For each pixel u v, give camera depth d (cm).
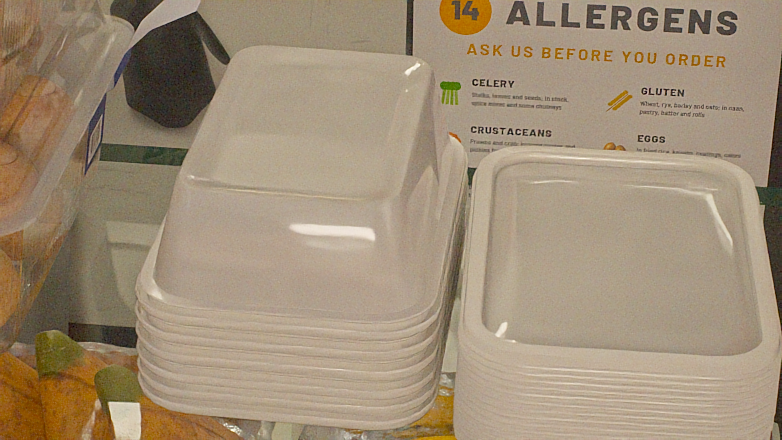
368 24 289.2
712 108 150.1
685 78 149.1
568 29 148.2
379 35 289.8
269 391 77.7
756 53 147.6
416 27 149.3
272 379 77.5
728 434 74.3
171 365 78.0
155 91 292.1
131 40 88.4
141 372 78.8
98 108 90.8
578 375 73.5
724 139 151.2
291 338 76.5
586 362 73.3
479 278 77.9
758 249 80.5
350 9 288.3
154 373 78.1
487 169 86.0
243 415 77.9
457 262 85.6
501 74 150.5
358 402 77.4
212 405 78.4
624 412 74.1
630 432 74.4
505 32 148.8
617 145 152.3
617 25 147.7
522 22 148.3
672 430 74.4
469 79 150.9
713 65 148.4
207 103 295.6
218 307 76.0
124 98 298.8
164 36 288.9
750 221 82.5
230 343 76.4
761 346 74.1
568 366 73.4
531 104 151.4
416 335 76.4
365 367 76.7
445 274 79.3
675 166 87.4
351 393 76.7
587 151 87.7
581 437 74.7
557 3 147.3
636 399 73.8
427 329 78.0
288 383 77.5
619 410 73.9
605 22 147.6
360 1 287.6
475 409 75.4
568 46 148.9
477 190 84.3
